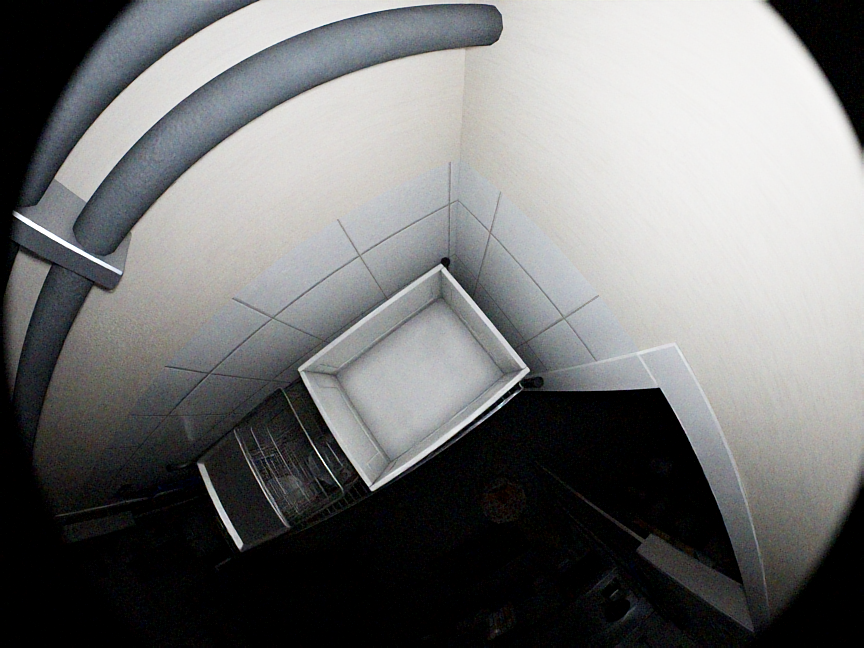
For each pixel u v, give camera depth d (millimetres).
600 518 870
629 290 209
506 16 109
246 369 397
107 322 109
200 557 860
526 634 779
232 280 236
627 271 199
